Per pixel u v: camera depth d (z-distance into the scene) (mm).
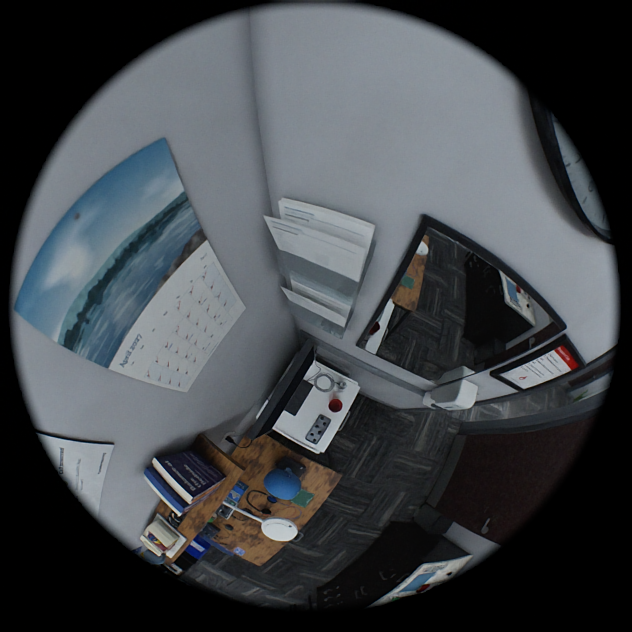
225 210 299
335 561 600
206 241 291
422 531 636
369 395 1624
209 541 468
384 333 586
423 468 1230
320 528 928
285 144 257
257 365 774
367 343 711
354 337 761
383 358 747
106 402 155
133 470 192
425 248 285
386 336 594
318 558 643
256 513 622
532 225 124
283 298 730
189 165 182
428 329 447
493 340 321
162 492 197
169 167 153
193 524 254
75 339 98
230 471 435
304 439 833
